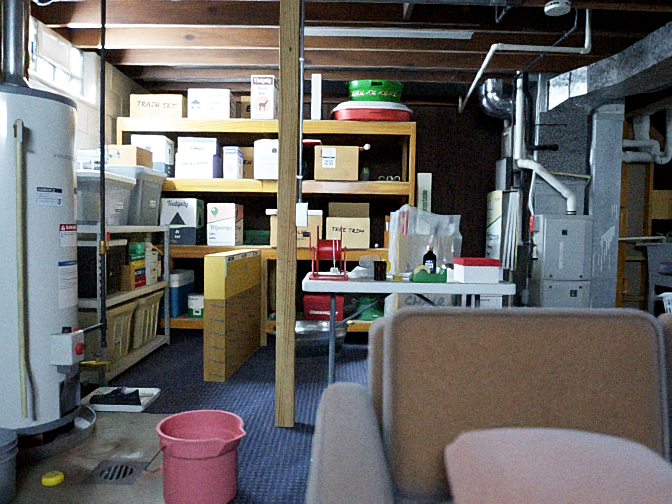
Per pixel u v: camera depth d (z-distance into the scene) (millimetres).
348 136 4757
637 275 5067
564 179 4240
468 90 4755
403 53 4105
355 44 3703
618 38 3700
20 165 2022
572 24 3297
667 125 4719
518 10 3293
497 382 1029
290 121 2472
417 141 5441
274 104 4191
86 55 3835
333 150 4149
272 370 3547
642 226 5040
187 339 4449
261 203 5475
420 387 1031
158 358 3798
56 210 2202
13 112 2052
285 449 2290
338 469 804
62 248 2240
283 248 2504
